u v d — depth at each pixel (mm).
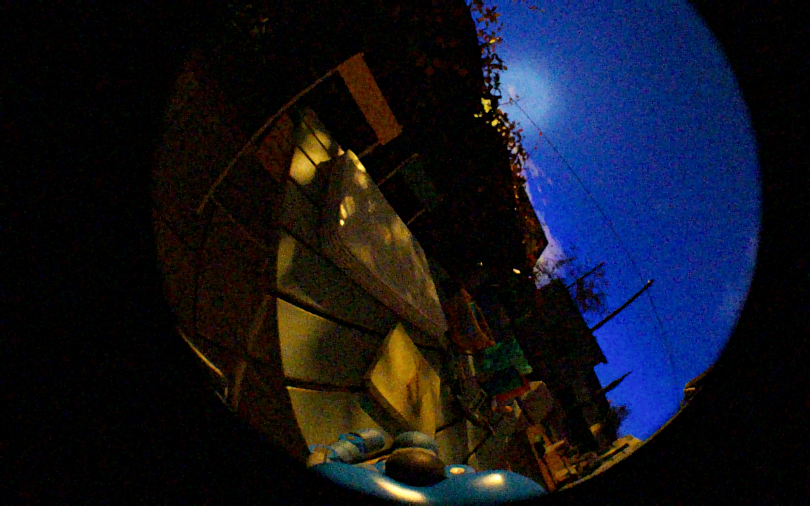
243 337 533
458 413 329
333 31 1316
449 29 1587
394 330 311
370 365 224
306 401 114
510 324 4383
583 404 6969
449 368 440
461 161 2620
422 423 207
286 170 273
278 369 117
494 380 525
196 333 308
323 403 128
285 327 149
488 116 2277
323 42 1239
